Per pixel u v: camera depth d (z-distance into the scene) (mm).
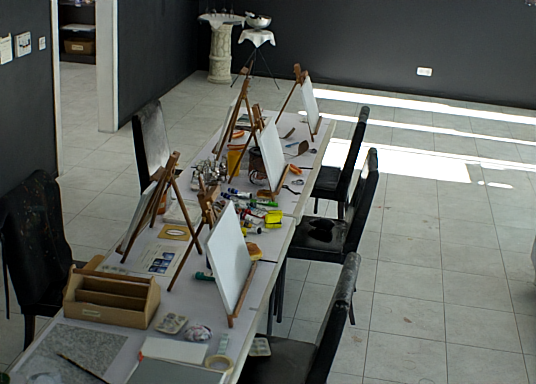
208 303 2854
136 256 3171
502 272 4817
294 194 3931
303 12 8987
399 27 8823
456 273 4765
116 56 6685
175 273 2869
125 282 2814
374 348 3906
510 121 8303
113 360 2465
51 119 5592
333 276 4623
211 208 2744
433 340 4014
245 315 2790
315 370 2642
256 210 3679
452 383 3652
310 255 3955
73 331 2603
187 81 8943
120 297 2725
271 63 9320
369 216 5530
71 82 8574
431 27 8745
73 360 2444
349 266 2754
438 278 4686
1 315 3935
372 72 9105
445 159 6883
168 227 3458
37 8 5100
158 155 4628
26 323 3312
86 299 2753
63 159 6206
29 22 5018
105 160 6249
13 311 3982
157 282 2977
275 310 4130
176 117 7533
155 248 3250
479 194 6106
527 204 5971
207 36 9348
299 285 4489
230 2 9118
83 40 9631
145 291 2810
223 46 8767
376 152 4023
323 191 4758
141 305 2725
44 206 3378
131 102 7308
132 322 2644
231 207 2916
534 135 7853
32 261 3238
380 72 9084
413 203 5825
